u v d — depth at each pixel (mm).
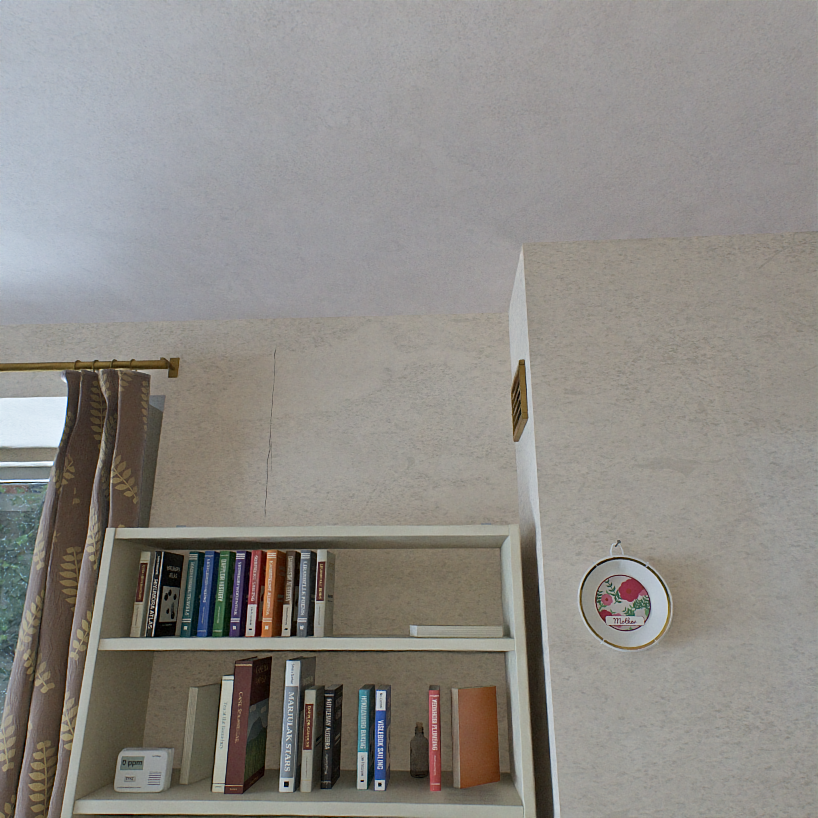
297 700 1304
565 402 1332
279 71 1003
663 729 1137
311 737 1287
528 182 1254
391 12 906
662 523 1244
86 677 1280
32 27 936
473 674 1505
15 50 974
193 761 1339
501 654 1515
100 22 926
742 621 1182
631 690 1158
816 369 1320
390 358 1766
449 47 960
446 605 1556
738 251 1413
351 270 1572
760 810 1092
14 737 1433
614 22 922
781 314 1362
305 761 1275
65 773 1403
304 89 1036
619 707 1151
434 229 1405
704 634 1179
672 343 1357
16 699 1451
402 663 1522
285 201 1312
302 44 956
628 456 1289
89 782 1267
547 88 1034
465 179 1245
